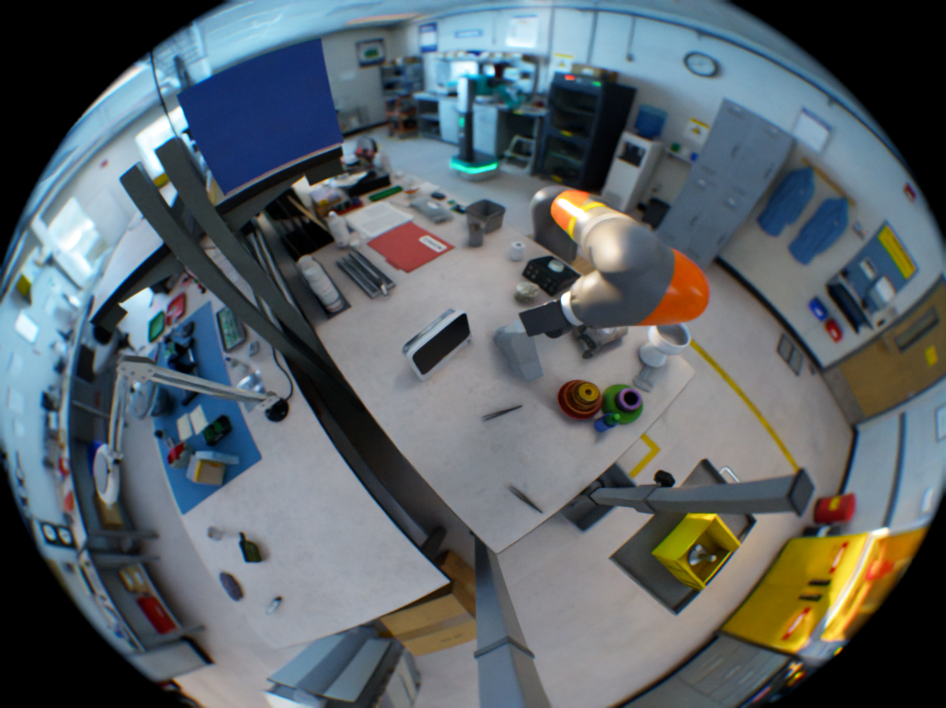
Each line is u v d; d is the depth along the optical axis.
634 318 0.382
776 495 0.164
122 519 0.865
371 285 1.003
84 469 0.821
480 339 0.909
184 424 0.739
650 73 1.174
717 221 1.716
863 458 1.055
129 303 2.124
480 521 0.672
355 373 0.852
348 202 1.200
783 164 0.999
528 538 1.317
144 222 0.432
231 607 0.913
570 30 1.099
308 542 0.617
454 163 2.644
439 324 0.793
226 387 0.569
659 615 1.012
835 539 0.603
